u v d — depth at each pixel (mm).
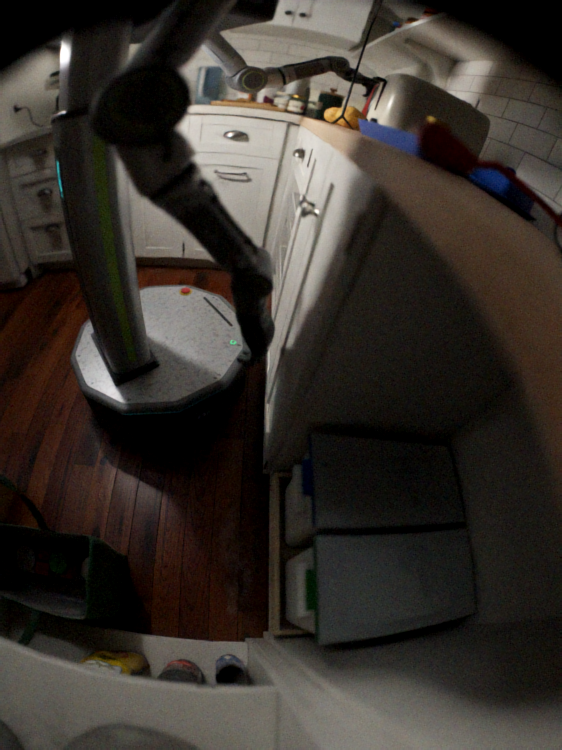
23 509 759
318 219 446
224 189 1067
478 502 548
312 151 527
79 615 525
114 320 602
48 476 834
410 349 426
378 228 268
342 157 317
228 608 768
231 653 627
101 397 733
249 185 1056
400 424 619
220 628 735
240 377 948
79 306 1230
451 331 386
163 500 887
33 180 793
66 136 229
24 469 821
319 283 451
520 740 69
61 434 914
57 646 525
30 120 590
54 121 222
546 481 381
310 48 642
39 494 798
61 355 1073
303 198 463
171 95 156
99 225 402
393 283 327
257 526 904
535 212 349
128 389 758
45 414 935
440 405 553
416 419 600
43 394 971
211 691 290
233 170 986
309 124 533
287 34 530
